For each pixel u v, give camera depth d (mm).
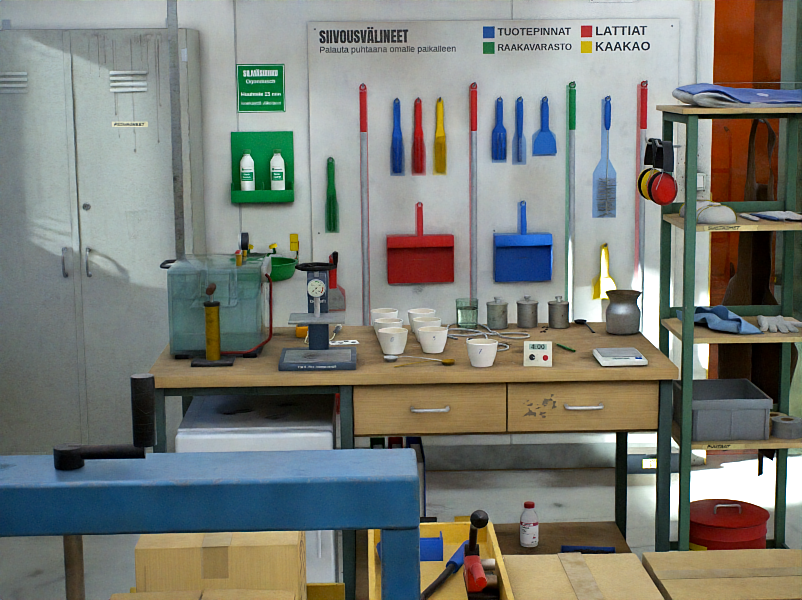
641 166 6069
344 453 1367
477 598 2752
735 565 3020
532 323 4720
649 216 6170
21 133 5588
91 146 5605
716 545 4520
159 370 4117
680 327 4534
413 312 4688
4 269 5668
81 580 1342
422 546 2968
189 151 5622
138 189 5636
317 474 1298
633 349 4225
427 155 6099
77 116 5585
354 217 6130
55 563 5185
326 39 6010
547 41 6041
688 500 4436
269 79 6039
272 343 4500
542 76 6063
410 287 6185
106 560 5211
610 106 6030
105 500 1283
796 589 2880
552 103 6082
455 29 6021
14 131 5586
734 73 11280
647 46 6057
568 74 6065
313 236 6137
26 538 5464
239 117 6061
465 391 4101
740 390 4717
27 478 1294
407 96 6058
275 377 4048
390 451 1372
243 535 2660
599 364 4137
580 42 6046
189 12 5987
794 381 8003
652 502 5831
